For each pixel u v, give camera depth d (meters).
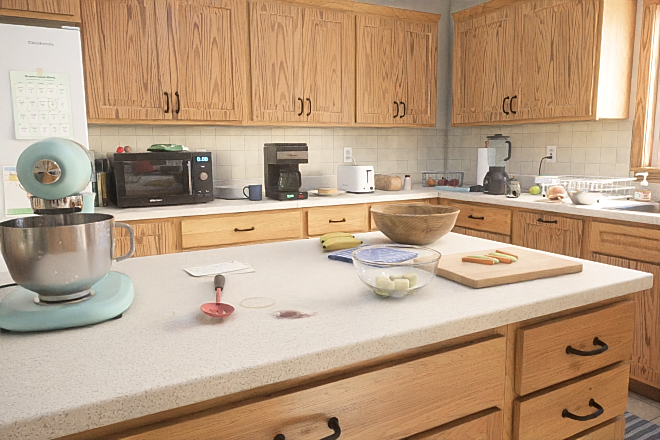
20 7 2.260
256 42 3.084
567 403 1.180
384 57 3.543
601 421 1.258
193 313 1.006
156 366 0.765
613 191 3.067
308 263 1.423
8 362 0.784
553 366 1.137
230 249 1.626
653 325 2.340
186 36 2.884
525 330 1.077
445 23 4.173
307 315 0.988
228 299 1.096
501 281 1.185
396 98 3.633
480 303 1.052
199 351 0.819
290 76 3.224
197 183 2.876
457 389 0.997
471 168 4.092
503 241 3.075
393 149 4.064
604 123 3.095
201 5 2.904
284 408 0.810
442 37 4.175
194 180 2.866
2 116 2.087
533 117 3.165
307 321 0.954
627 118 2.980
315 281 1.234
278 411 0.805
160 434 0.717
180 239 2.732
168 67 2.855
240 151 3.449
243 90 3.102
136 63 2.773
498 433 1.073
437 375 0.965
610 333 1.230
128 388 0.696
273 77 3.166
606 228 2.498
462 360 0.993
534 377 1.109
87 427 0.658
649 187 2.882
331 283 1.215
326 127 3.756
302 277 1.273
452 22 4.162
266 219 2.939
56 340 0.872
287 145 2.994
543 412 1.140
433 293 1.126
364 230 3.307
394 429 0.929
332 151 3.795
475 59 3.547
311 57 3.278
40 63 2.129
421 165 4.222
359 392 0.880
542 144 3.492
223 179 3.415
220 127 3.361
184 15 2.866
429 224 1.587
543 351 1.113
